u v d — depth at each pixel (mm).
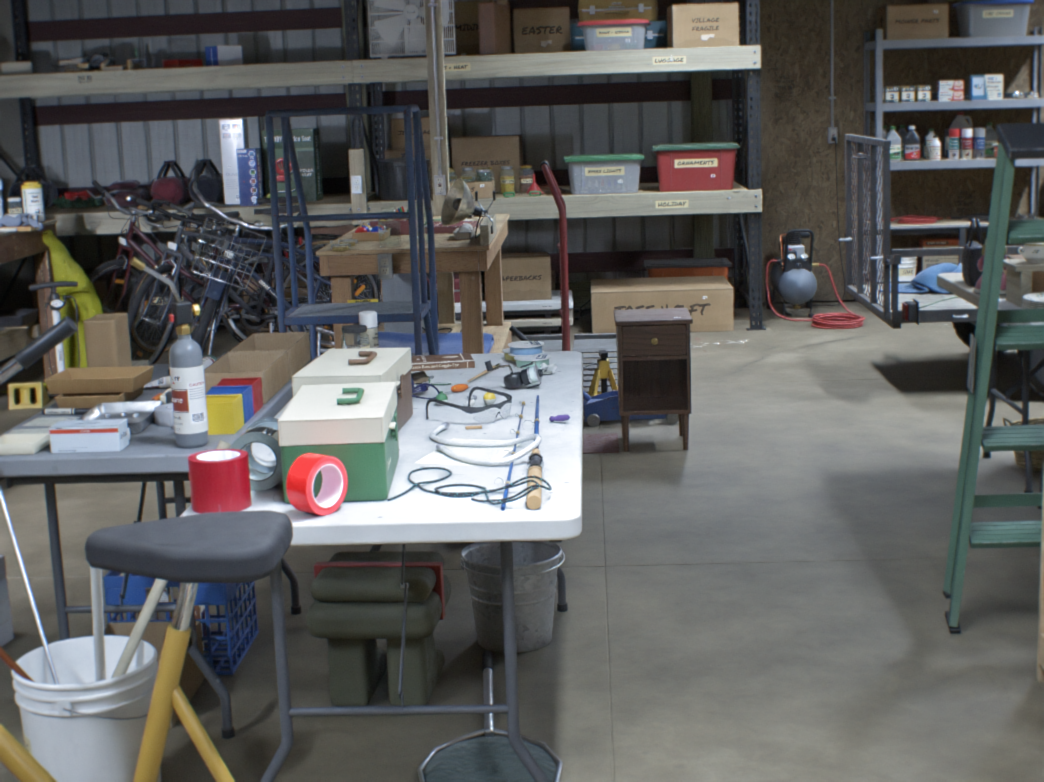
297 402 3086
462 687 3973
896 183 10496
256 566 2205
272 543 2244
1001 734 3556
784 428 6824
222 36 10636
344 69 9355
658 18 10491
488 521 2807
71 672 3344
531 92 10584
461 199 6644
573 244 10811
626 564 4954
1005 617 4329
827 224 10570
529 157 10707
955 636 4198
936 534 5149
